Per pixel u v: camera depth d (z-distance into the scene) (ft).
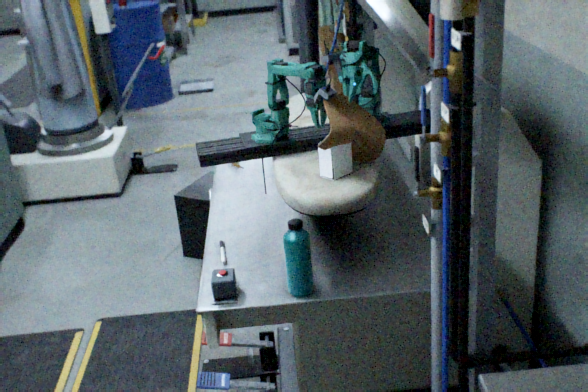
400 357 8.109
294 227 5.828
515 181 7.297
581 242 6.815
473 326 5.461
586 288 6.801
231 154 7.030
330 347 8.003
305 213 6.268
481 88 4.314
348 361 8.093
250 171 8.799
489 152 4.831
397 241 6.814
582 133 6.562
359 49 6.499
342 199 6.100
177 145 17.840
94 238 13.313
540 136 7.611
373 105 7.037
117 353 9.822
